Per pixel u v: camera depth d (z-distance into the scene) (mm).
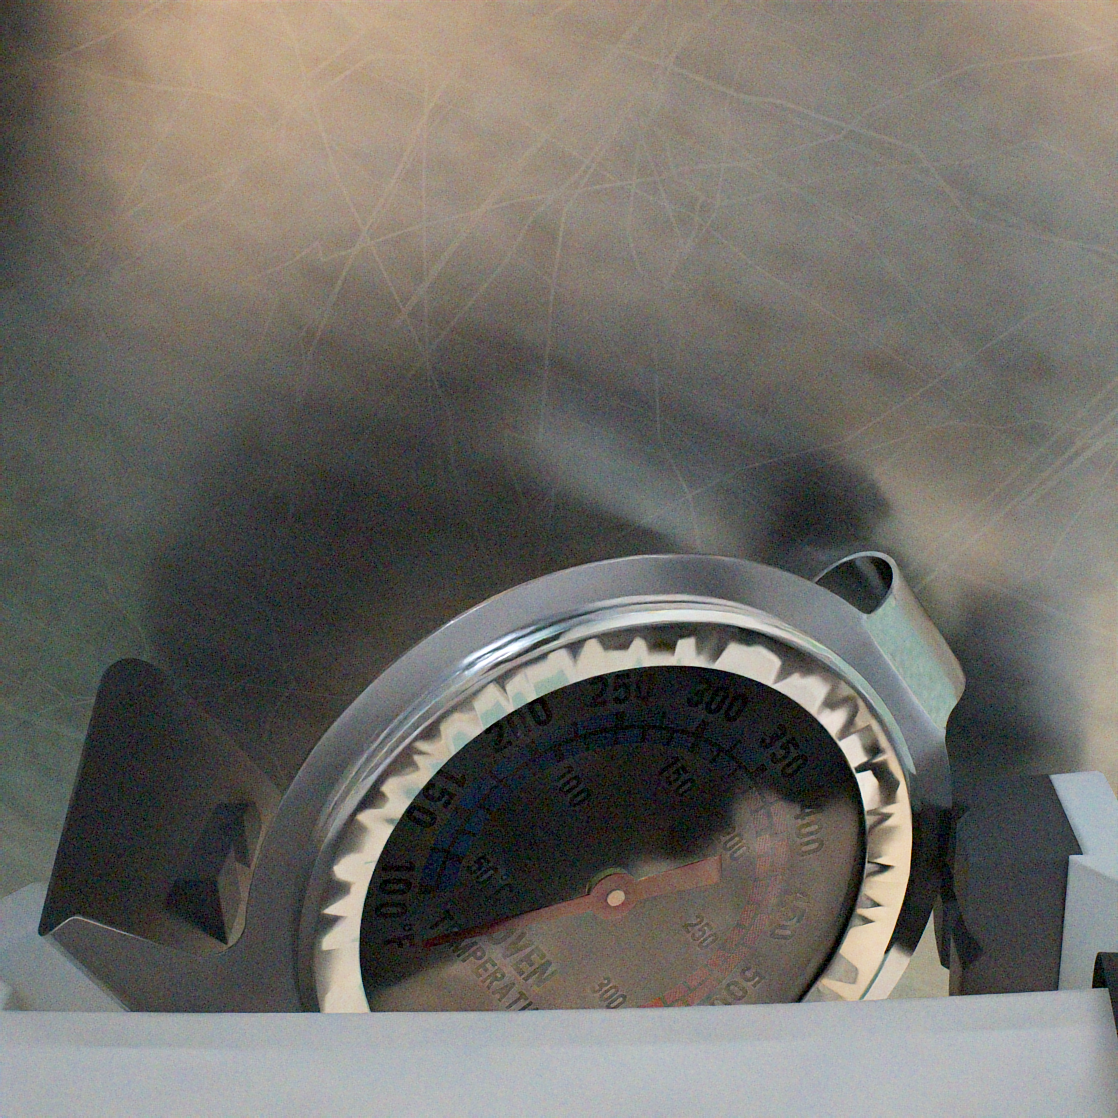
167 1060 108
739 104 126
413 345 140
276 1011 136
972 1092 102
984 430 141
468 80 126
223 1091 105
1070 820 149
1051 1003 110
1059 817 150
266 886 132
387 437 146
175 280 138
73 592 159
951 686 148
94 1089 106
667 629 133
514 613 130
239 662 162
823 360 138
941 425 141
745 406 141
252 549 154
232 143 131
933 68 123
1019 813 151
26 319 141
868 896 151
